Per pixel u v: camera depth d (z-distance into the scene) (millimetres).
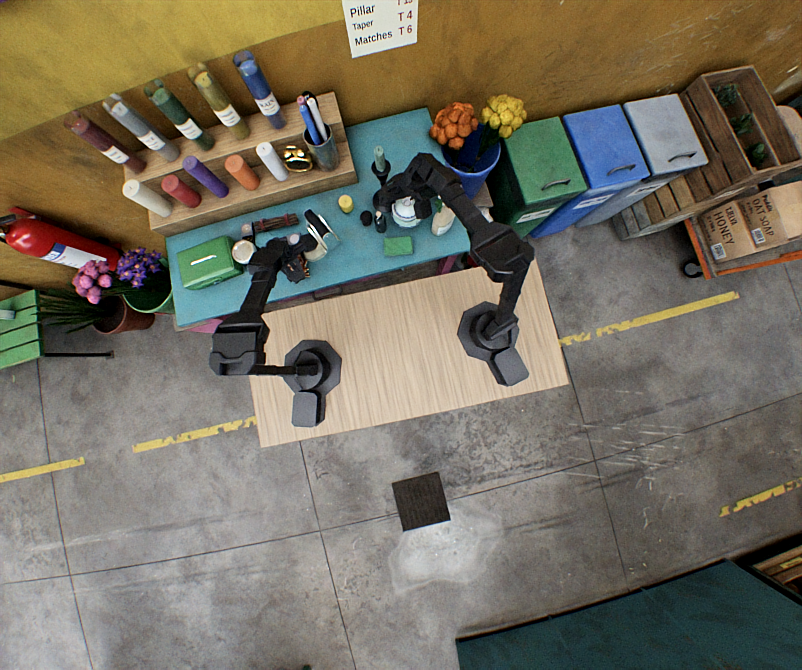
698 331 1613
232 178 902
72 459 1677
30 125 664
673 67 1019
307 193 941
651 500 1527
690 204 1227
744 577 1320
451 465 1593
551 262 1690
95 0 485
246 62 653
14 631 1573
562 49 864
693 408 1569
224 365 504
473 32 757
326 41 694
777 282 1621
